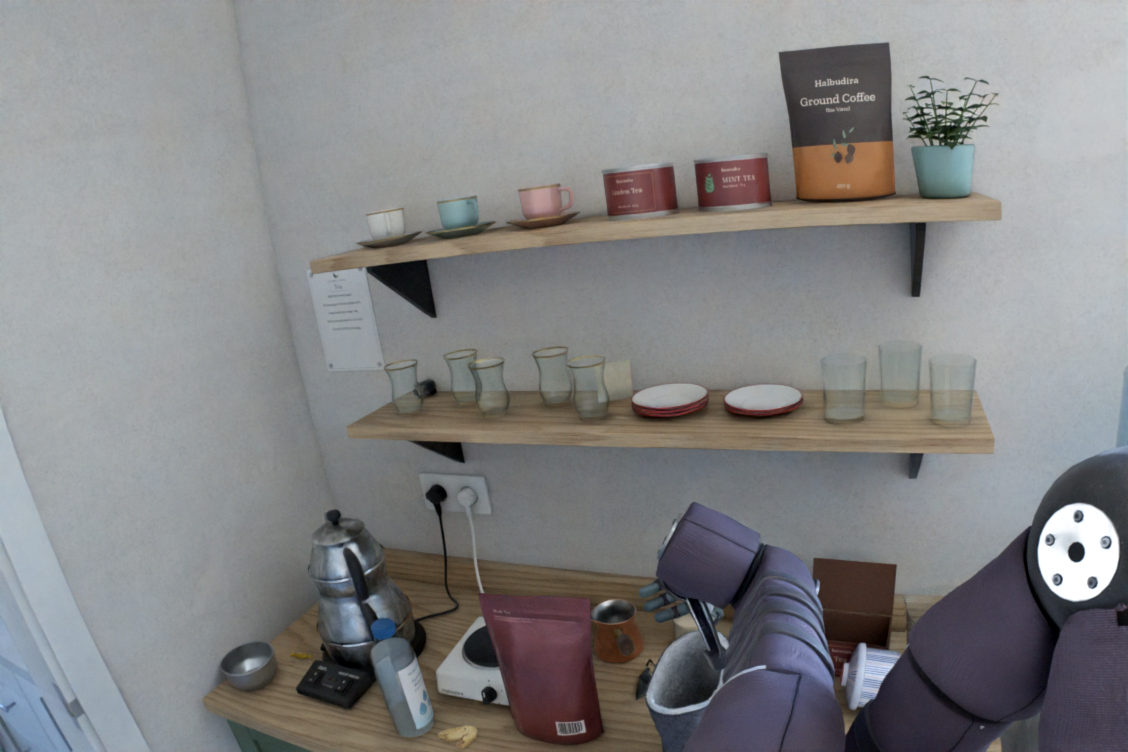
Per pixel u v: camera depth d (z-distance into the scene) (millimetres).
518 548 1361
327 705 1091
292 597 1383
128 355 1037
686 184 1011
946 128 738
